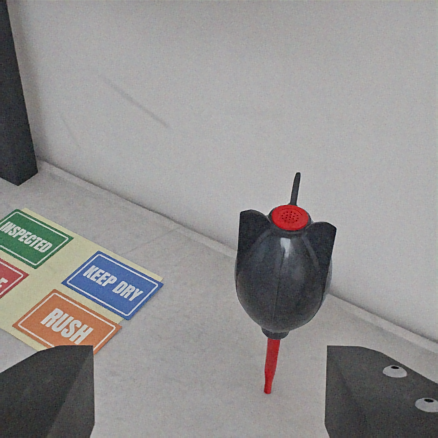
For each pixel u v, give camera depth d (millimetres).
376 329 554
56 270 594
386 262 542
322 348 537
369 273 560
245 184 584
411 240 516
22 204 663
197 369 519
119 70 594
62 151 710
